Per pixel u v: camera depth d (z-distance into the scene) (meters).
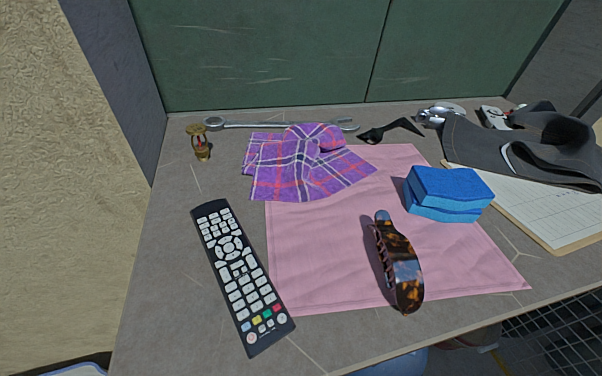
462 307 0.273
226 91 0.546
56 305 0.518
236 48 0.493
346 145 0.501
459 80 0.696
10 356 0.610
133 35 0.398
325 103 0.632
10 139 0.282
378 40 0.558
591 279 0.311
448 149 0.514
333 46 0.541
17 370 0.670
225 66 0.510
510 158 0.491
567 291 0.297
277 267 0.291
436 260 0.314
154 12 0.423
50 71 0.250
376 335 0.245
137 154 0.347
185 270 0.281
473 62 0.667
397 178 0.433
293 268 0.291
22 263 0.414
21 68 0.242
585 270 0.321
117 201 0.379
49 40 0.234
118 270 0.493
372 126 0.571
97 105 0.282
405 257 0.260
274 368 0.220
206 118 0.514
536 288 0.297
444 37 0.595
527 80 0.710
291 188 0.381
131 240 0.445
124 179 0.356
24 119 0.272
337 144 0.462
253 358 0.224
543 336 1.179
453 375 1.037
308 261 0.300
